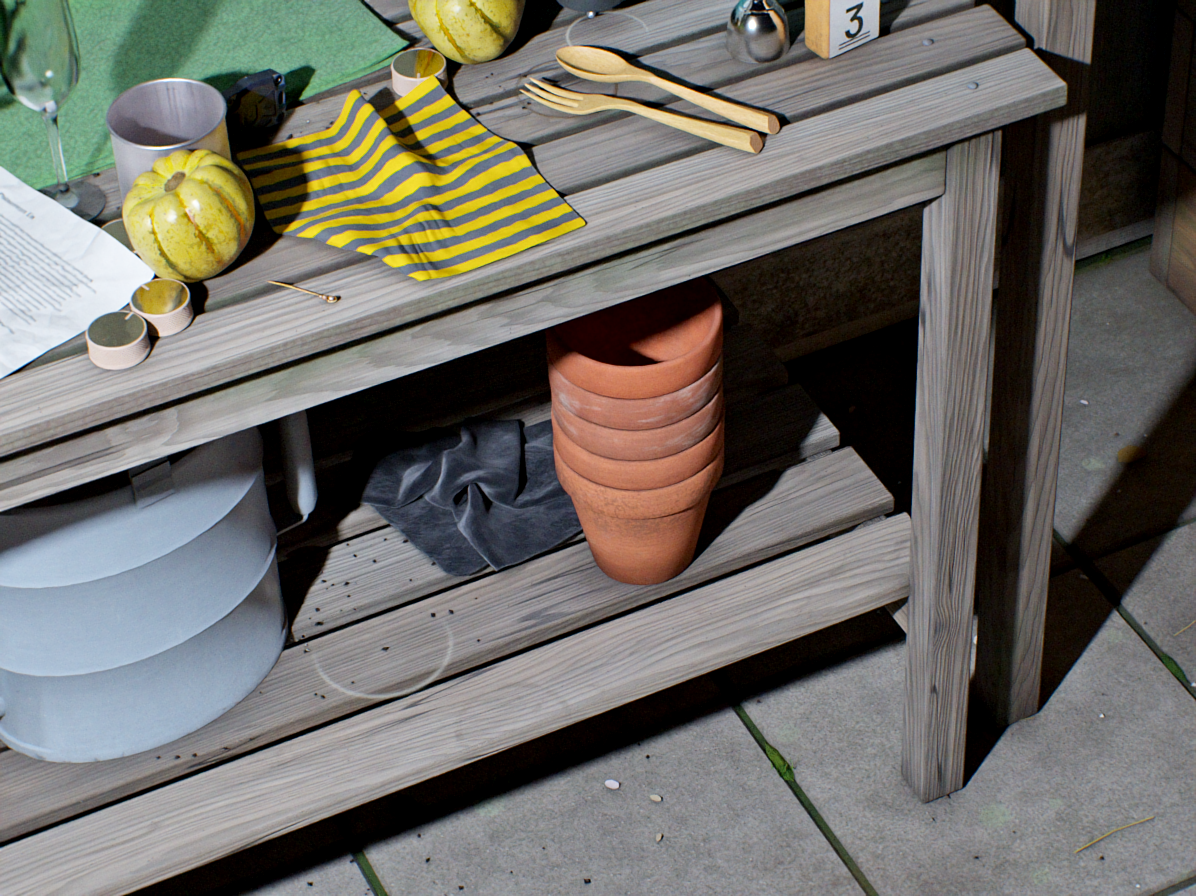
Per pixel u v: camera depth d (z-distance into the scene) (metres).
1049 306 2.622
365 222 2.263
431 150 2.336
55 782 2.602
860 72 2.398
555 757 2.956
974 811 2.884
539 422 2.913
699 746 2.958
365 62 2.421
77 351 2.185
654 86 2.395
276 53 2.440
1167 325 3.408
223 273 2.237
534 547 2.787
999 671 2.904
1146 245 3.513
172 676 2.590
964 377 2.551
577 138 2.347
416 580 2.771
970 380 2.556
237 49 2.446
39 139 2.364
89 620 2.513
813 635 3.066
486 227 2.262
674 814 2.894
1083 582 3.108
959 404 2.568
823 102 2.370
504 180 2.303
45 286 2.229
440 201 2.287
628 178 2.306
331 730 2.636
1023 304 2.610
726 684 3.028
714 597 2.741
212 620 2.584
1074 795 2.894
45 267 2.245
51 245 2.262
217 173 2.174
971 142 2.389
